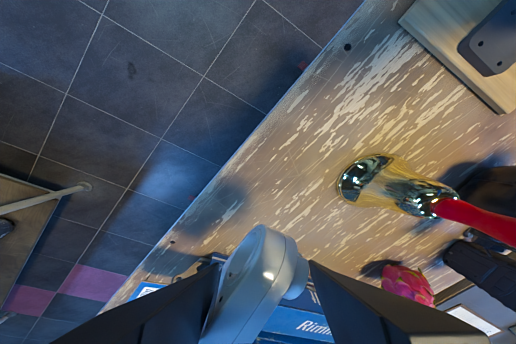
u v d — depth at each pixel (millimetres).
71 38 724
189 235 264
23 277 1244
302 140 216
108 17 707
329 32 788
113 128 882
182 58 784
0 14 678
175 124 898
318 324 267
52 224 1084
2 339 1519
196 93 847
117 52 756
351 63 185
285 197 249
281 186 241
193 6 714
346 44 177
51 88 791
